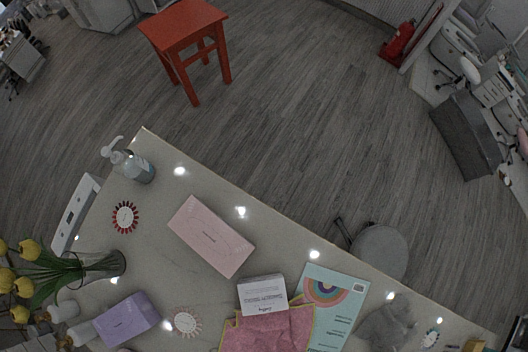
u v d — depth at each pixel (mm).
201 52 1100
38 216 1270
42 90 1609
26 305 1037
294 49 1653
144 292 495
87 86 1575
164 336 470
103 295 487
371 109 1526
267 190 1364
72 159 1396
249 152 1420
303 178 1385
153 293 499
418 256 1267
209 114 1484
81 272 343
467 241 1284
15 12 1755
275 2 1845
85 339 370
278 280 461
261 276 508
